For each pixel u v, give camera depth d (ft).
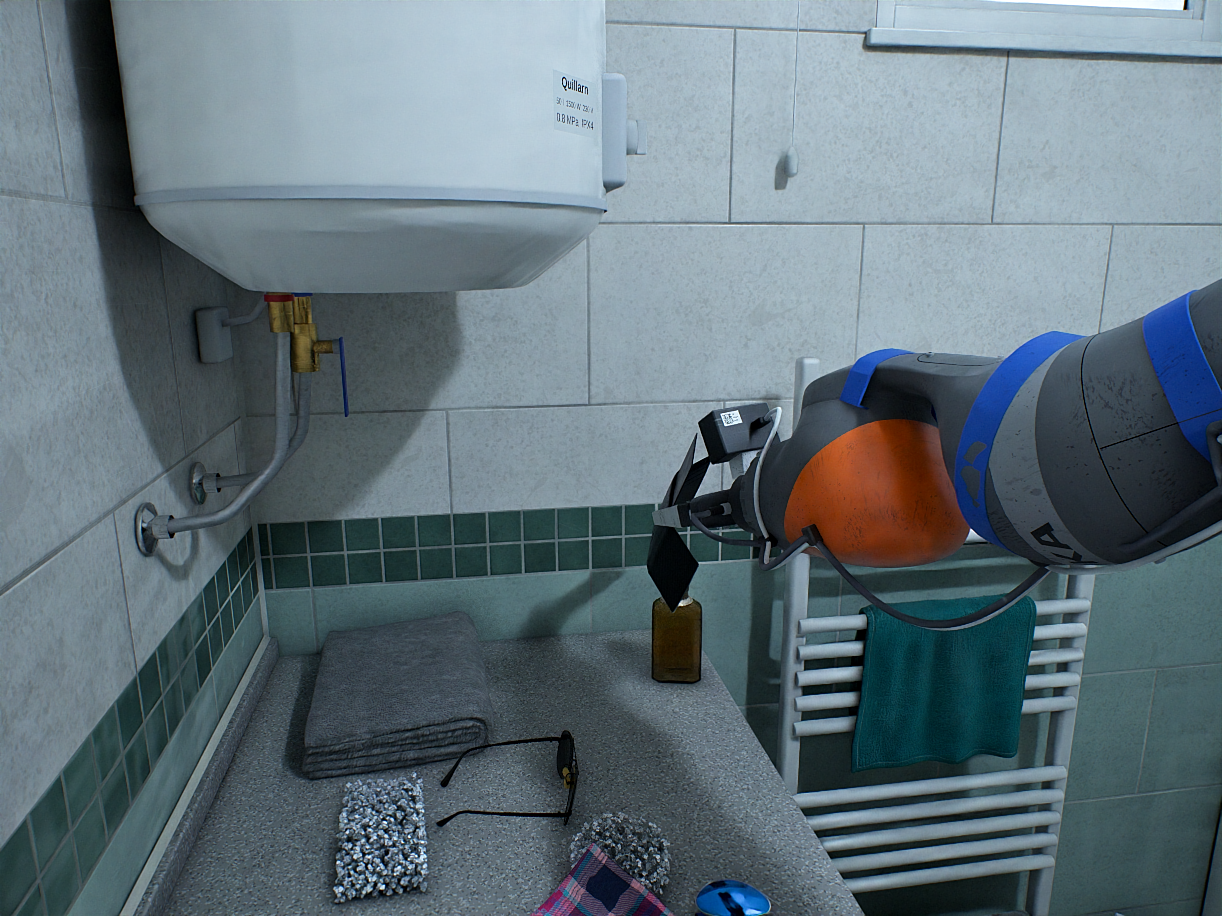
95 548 2.256
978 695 4.319
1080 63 4.019
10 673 1.822
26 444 1.928
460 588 4.113
